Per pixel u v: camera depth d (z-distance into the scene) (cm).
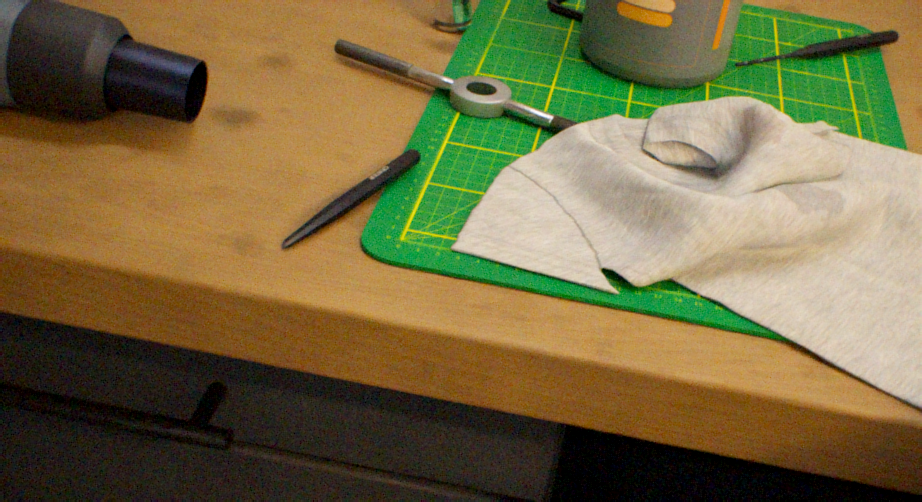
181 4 78.4
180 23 75.9
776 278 59.0
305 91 70.3
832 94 79.6
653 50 74.7
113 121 64.4
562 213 61.5
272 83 70.6
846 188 62.2
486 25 81.5
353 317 53.2
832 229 60.6
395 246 57.3
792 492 138.7
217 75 70.6
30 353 64.0
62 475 69.4
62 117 64.0
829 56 85.2
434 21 81.7
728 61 81.9
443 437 62.9
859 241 62.9
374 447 64.1
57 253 53.9
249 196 59.9
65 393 65.3
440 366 54.0
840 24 90.9
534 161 65.8
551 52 79.2
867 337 55.7
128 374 63.7
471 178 63.8
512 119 70.2
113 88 60.7
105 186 58.9
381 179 60.8
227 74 70.8
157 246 55.2
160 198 58.6
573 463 141.4
